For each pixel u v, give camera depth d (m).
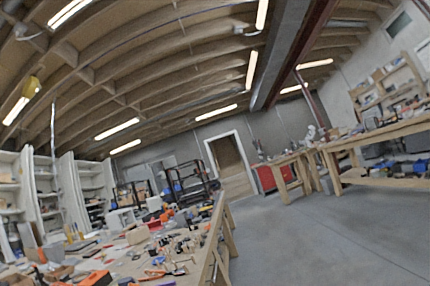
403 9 1.113
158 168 6.104
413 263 0.381
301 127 4.863
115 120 2.873
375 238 0.831
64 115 2.102
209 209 1.350
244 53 2.479
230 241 1.642
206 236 0.730
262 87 3.156
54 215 2.238
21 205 1.379
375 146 2.604
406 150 1.906
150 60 2.039
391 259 0.542
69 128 2.500
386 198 1.219
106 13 1.067
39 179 2.135
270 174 4.093
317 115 2.468
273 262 1.262
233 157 6.786
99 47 1.270
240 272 1.276
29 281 0.215
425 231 0.484
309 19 1.626
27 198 1.358
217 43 2.083
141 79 2.063
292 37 1.775
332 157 2.120
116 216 1.289
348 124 3.974
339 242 1.081
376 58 2.231
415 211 0.721
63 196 2.377
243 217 3.032
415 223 0.623
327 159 2.156
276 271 1.108
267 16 1.665
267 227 2.155
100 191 3.862
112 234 1.239
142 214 2.104
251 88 3.658
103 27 1.200
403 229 0.679
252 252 1.599
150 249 0.623
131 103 2.457
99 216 3.662
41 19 0.667
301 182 2.819
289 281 0.916
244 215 3.139
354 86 3.244
